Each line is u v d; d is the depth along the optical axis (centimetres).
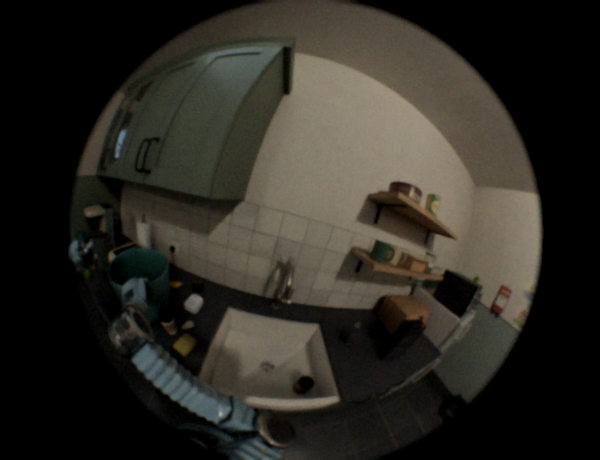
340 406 45.6
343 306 84.8
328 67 46.1
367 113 57.9
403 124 60.7
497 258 45.6
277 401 22.5
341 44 26.1
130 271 26.4
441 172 71.9
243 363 45.1
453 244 92.1
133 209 49.8
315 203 67.8
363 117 58.5
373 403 51.5
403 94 50.4
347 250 74.9
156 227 57.3
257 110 36.1
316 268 75.2
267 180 62.6
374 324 72.0
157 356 5.9
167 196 54.8
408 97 50.5
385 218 74.2
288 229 68.5
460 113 28.1
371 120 59.2
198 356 26.3
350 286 81.2
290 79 39.2
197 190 29.3
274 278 73.9
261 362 49.4
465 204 84.2
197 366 22.3
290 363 53.8
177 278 56.7
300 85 50.0
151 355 5.0
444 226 53.3
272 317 65.6
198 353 27.4
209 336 37.0
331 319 71.9
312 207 68.1
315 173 64.3
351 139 61.6
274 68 25.7
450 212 82.0
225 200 61.3
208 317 45.8
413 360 39.1
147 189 50.1
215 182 32.2
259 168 60.7
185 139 25.2
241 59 18.5
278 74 31.3
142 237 44.3
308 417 41.9
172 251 58.3
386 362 41.3
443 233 63.6
